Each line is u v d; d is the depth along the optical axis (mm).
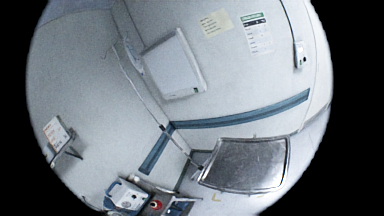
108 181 311
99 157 388
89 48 547
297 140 362
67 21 289
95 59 596
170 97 873
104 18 676
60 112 254
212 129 981
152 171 701
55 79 255
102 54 660
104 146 471
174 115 1096
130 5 652
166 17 622
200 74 690
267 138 331
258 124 719
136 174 554
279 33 344
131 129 736
